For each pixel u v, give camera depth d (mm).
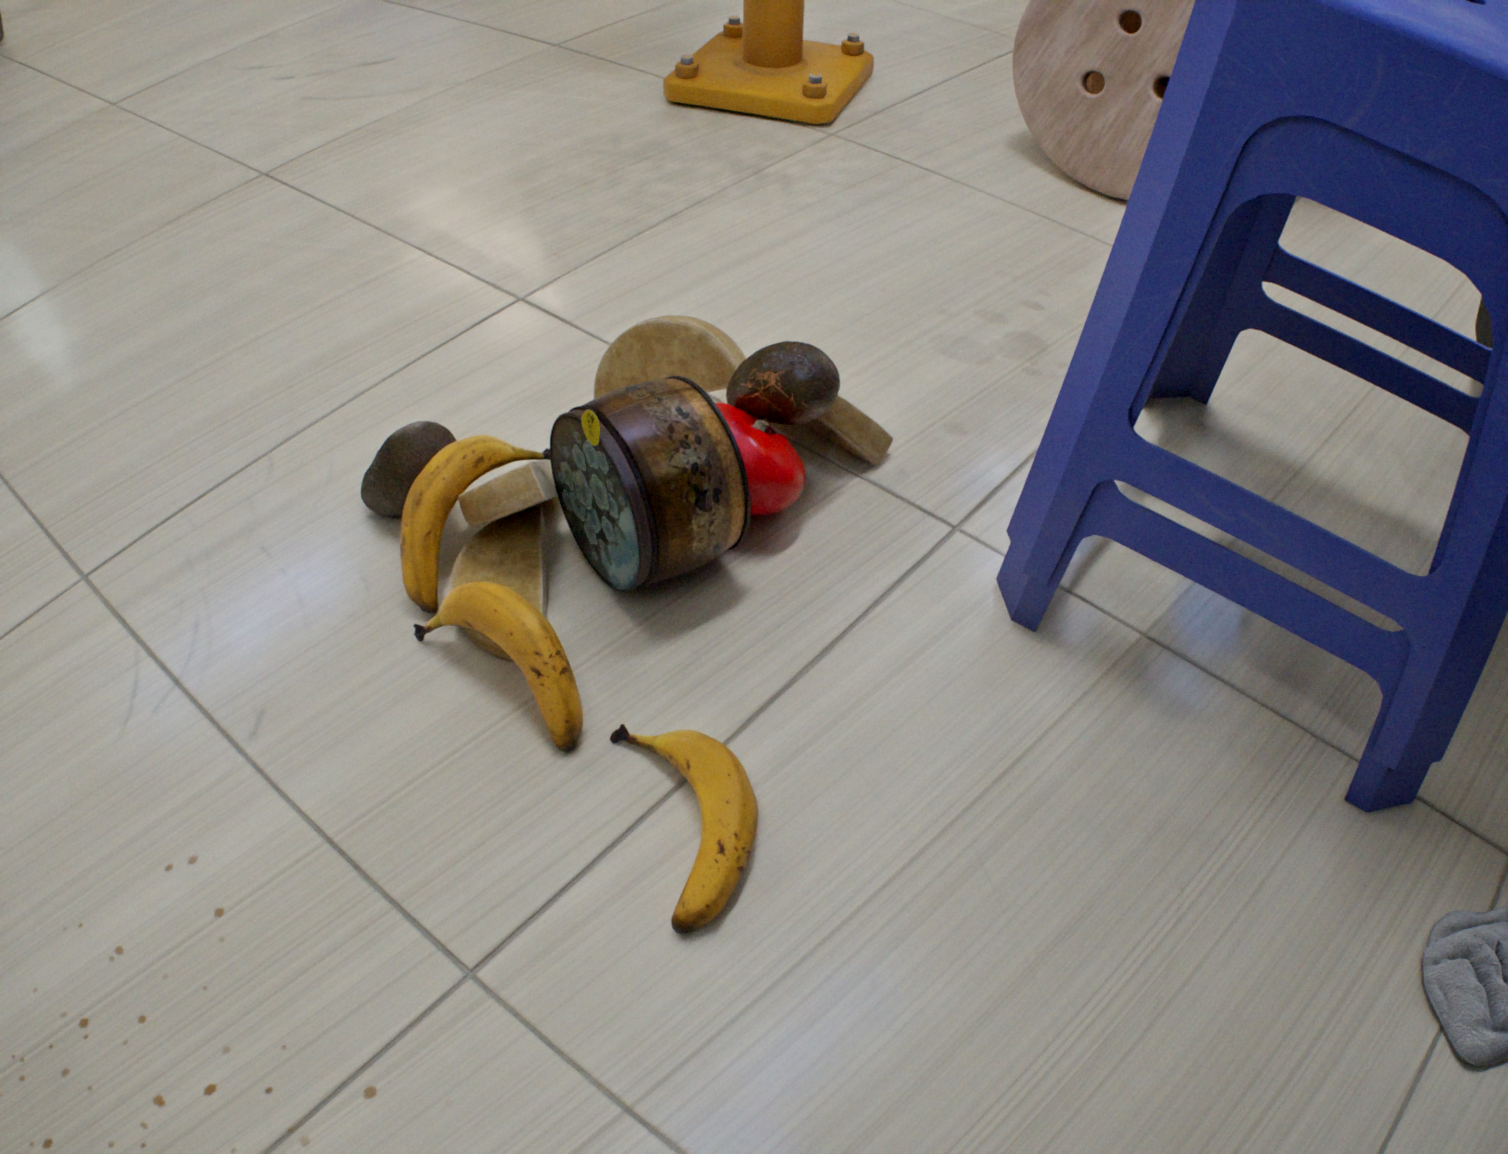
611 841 768
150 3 1996
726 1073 662
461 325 1157
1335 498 1009
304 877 740
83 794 773
